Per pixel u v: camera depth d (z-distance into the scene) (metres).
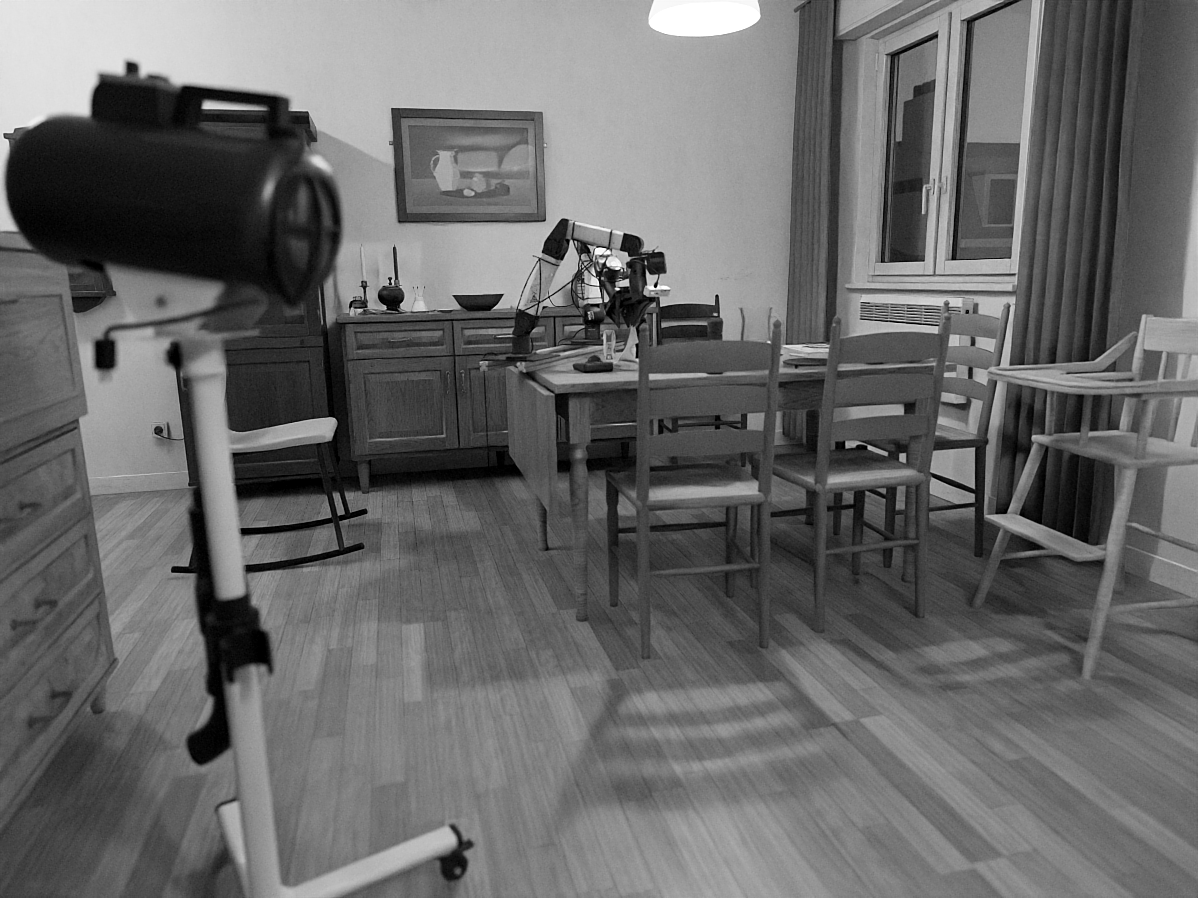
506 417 4.149
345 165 4.184
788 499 3.850
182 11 3.888
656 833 1.570
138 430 4.194
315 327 3.916
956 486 3.108
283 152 0.971
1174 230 2.610
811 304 4.525
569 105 4.387
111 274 1.036
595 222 4.540
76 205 0.984
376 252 4.300
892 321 4.006
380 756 1.843
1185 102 2.546
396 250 4.160
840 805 1.641
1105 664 2.198
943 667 2.200
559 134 4.404
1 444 1.526
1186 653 2.250
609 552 2.607
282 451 3.991
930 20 3.765
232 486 1.140
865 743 1.854
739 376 2.438
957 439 2.916
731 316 4.834
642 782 1.729
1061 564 2.940
